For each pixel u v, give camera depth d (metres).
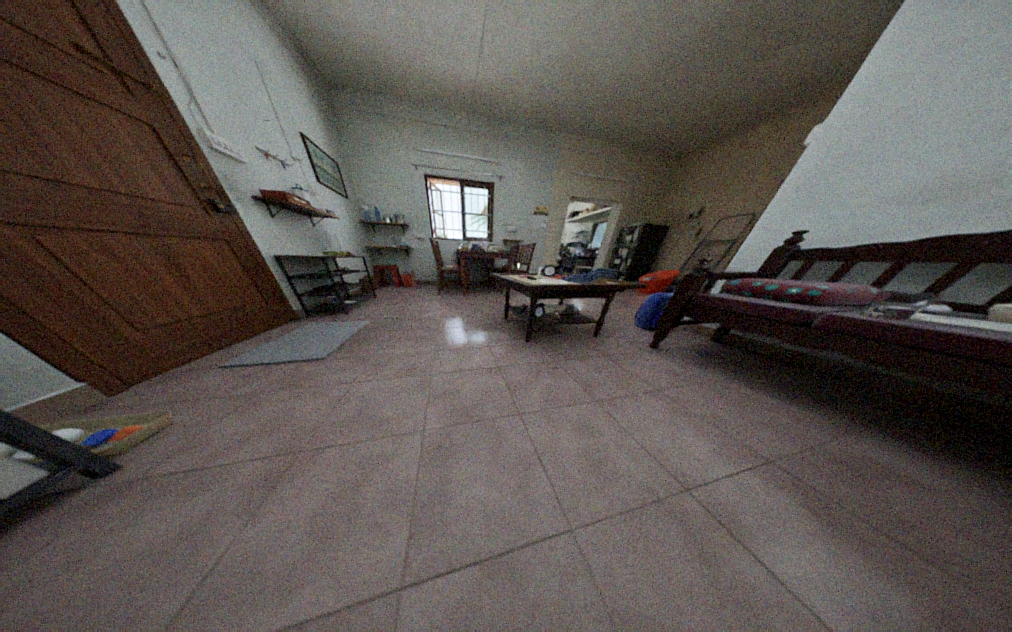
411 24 1.561
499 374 0.858
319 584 0.301
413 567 0.320
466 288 3.188
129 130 0.754
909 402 0.757
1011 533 0.384
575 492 0.430
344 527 0.364
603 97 2.201
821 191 0.919
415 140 2.511
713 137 2.835
